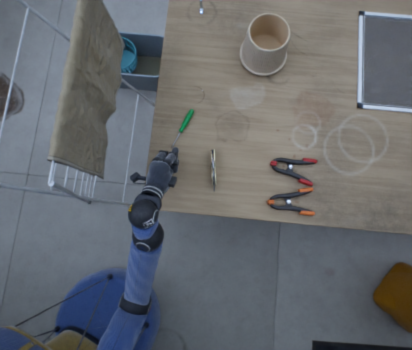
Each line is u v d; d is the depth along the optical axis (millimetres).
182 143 1068
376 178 1046
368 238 1853
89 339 1563
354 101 1092
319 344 1753
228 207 1031
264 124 1079
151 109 1993
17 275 1823
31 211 1885
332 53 1123
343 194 1037
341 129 1075
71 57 751
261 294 1801
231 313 1784
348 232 1859
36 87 2020
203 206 1032
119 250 1845
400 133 1072
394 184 1042
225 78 1108
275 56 993
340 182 1044
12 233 1863
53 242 1854
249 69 1083
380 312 1783
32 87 2020
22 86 2021
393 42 1130
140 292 995
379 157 1058
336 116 1083
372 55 1121
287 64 1116
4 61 2051
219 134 1073
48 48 2066
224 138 1071
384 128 1075
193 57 1122
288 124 1078
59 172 1925
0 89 2016
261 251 1842
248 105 1091
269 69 1060
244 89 1101
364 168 1052
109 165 1932
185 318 1780
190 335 1765
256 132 1074
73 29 761
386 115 1083
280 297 1798
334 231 1861
